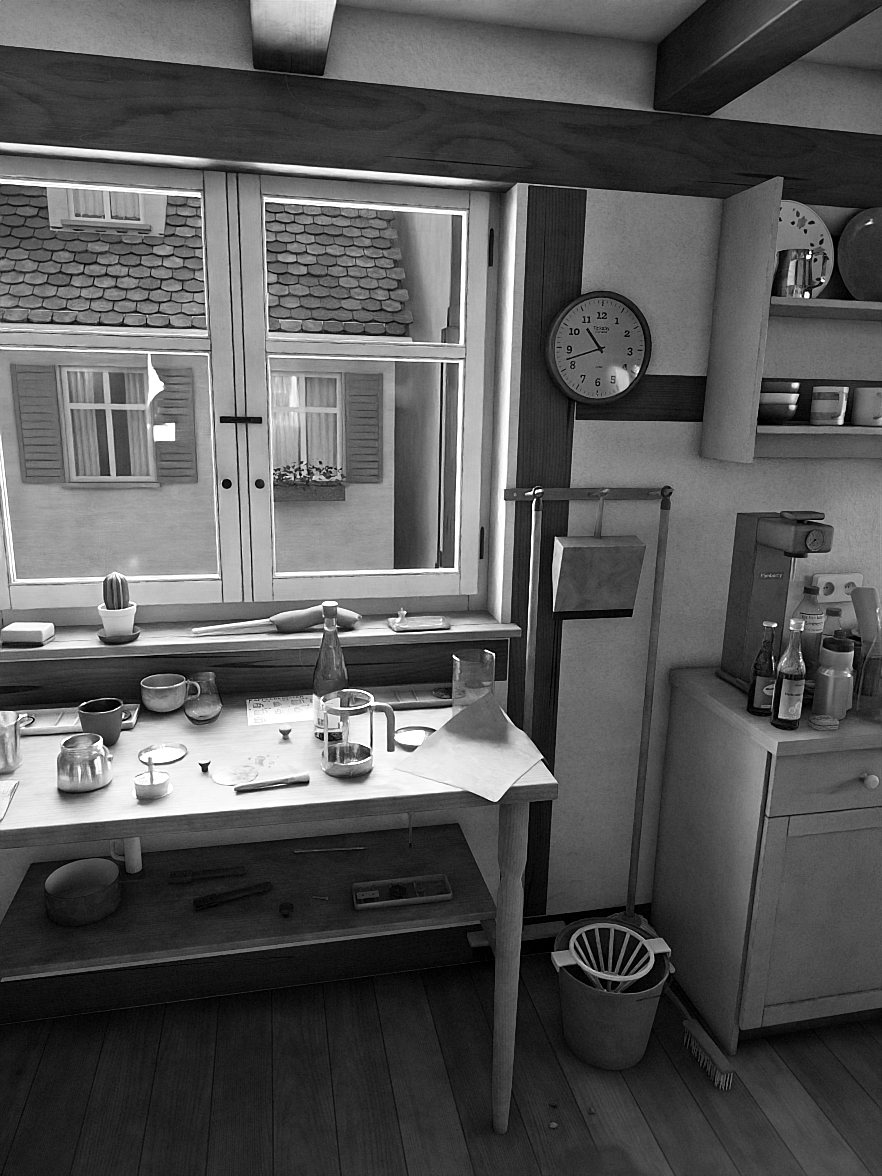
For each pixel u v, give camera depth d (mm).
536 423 1992
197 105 1679
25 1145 1737
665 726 2280
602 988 1982
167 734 1740
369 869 1983
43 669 1881
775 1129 1810
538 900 2325
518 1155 1736
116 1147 1736
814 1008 2008
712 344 2025
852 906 1966
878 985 2047
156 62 1646
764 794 1845
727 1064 1913
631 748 2273
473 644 2095
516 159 1838
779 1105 1872
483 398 2087
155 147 1681
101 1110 1825
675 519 2135
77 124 1642
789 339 2084
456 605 2205
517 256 1890
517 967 1684
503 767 1611
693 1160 1732
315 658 2014
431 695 1991
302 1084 1905
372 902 1824
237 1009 2134
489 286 2024
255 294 1877
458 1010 2145
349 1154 1730
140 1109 1830
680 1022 2118
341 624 2004
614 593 2031
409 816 2029
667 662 2232
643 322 1952
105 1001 2112
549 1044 2037
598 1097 1885
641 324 1962
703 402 2073
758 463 2148
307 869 1978
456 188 1906
